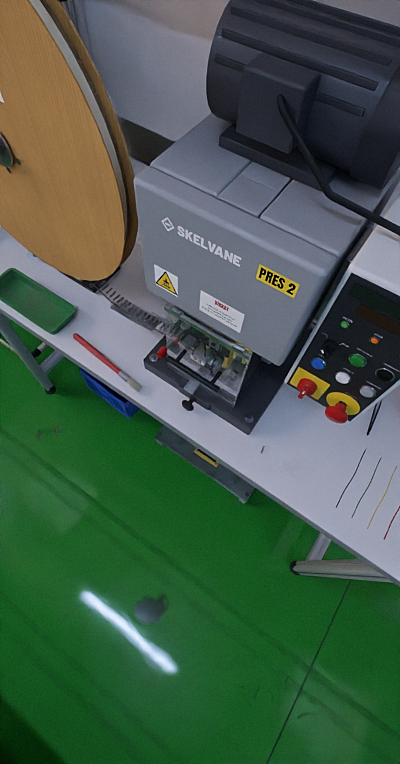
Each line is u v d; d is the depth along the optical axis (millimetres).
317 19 405
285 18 414
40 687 1349
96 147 526
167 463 1712
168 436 1664
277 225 465
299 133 413
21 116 572
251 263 485
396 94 382
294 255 441
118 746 1282
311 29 405
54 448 1736
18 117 578
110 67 1064
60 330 990
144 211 533
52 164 617
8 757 1265
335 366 584
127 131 1435
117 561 1532
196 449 1631
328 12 412
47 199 709
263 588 1497
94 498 1640
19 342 1460
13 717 1311
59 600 1469
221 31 433
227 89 467
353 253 525
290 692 1353
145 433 1774
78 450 1733
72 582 1497
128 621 1441
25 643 1406
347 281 451
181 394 913
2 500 1631
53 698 1336
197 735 1297
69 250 813
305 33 403
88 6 968
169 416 888
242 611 1461
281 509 1631
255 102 426
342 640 1424
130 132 1430
